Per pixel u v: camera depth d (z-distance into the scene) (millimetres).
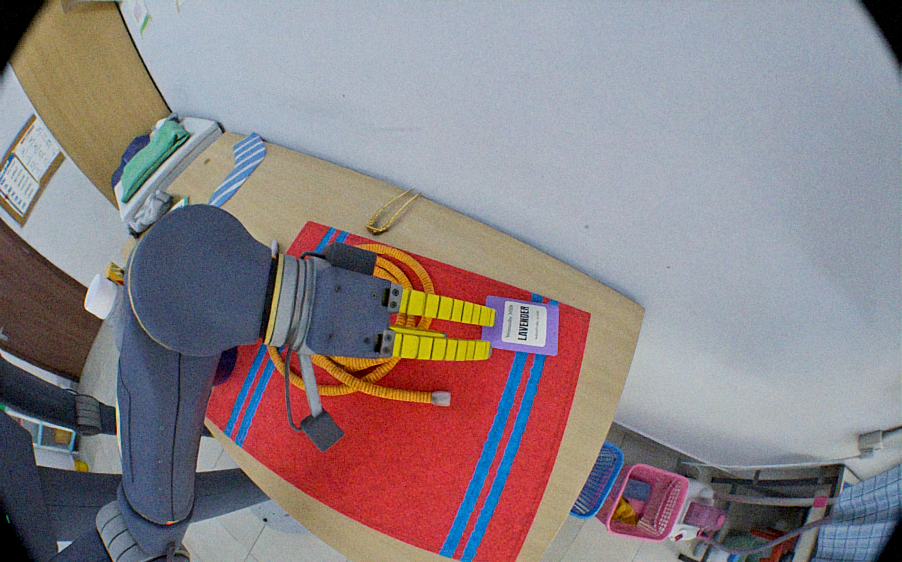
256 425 293
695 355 400
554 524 252
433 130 342
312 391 175
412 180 458
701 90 133
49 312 579
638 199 264
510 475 281
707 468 903
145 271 82
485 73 237
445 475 281
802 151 92
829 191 86
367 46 257
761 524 628
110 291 142
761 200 158
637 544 782
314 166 502
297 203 457
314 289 158
